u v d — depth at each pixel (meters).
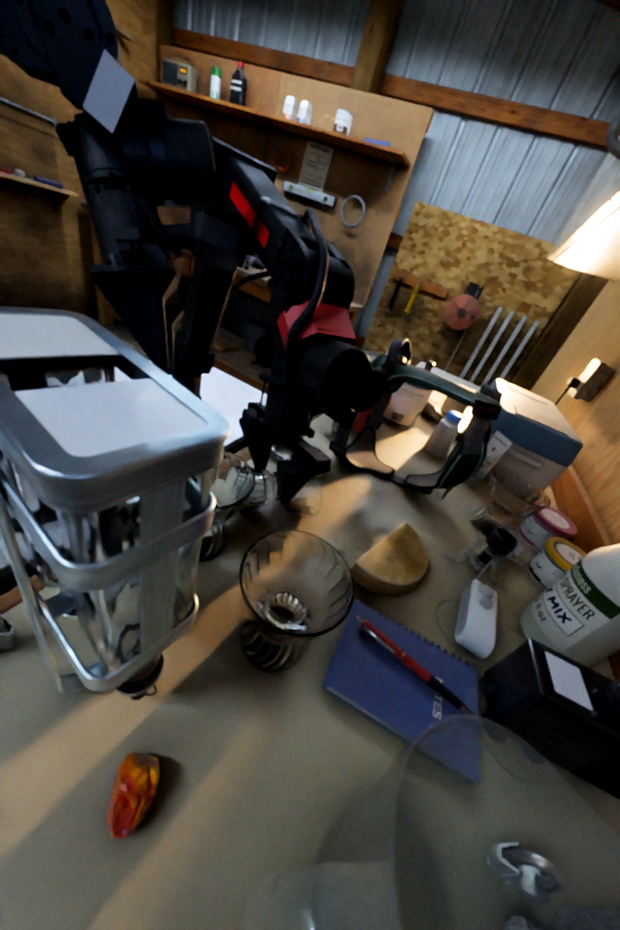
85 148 0.260
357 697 0.290
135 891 0.184
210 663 0.287
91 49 0.224
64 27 0.215
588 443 0.818
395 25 1.890
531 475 0.705
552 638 0.385
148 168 0.276
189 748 0.239
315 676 0.305
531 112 1.805
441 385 0.504
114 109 0.243
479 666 0.365
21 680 0.241
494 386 0.894
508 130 1.899
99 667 0.258
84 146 0.259
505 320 2.179
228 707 0.266
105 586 0.114
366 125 2.027
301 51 2.178
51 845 0.188
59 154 2.221
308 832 0.223
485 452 0.486
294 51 2.195
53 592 0.295
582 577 0.365
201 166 0.286
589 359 1.113
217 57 2.241
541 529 0.572
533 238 1.990
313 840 0.221
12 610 0.274
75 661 0.152
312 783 0.244
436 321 2.400
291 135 2.228
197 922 0.183
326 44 2.111
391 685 0.308
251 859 0.206
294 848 0.215
